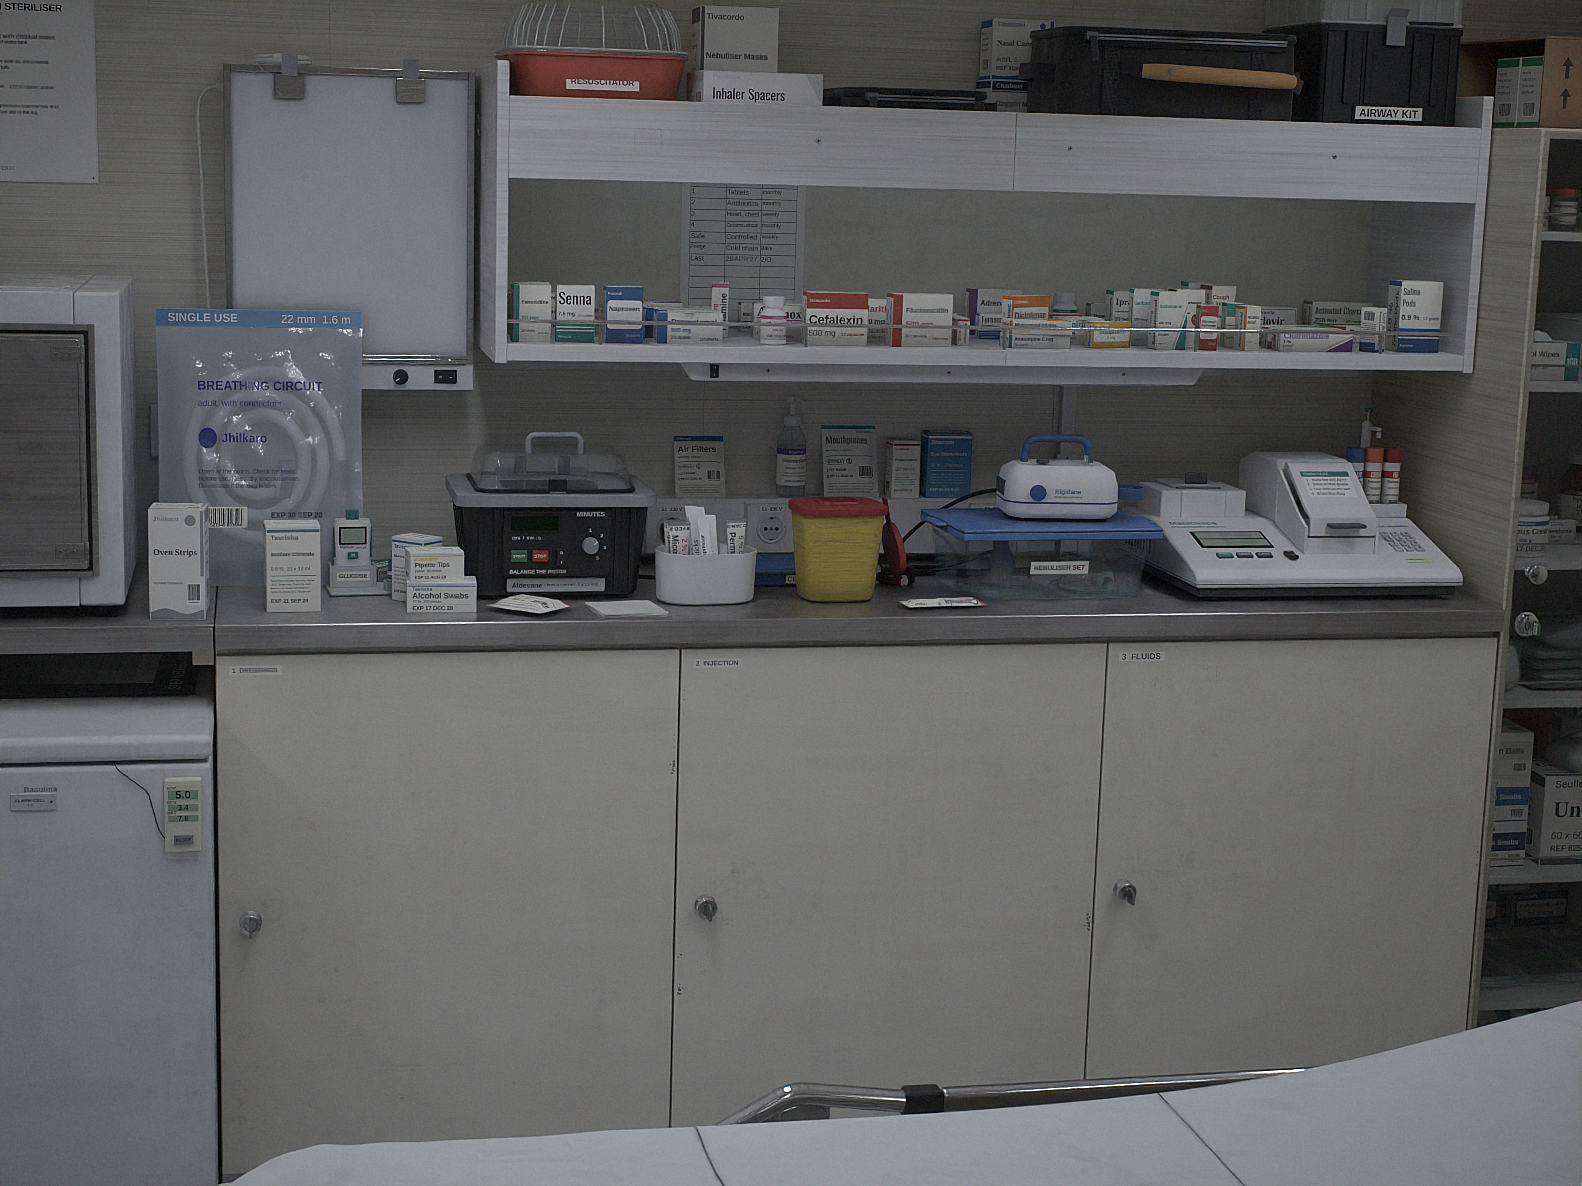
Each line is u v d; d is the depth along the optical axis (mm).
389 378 3859
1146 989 3876
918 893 3765
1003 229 4148
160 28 3811
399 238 3828
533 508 3671
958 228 4131
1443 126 3946
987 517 3894
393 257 3832
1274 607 3833
